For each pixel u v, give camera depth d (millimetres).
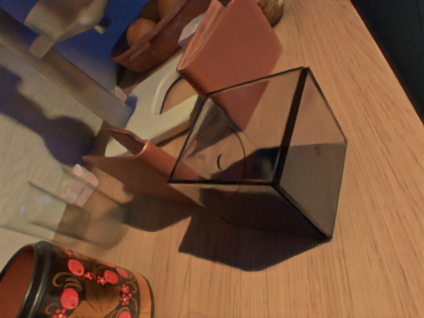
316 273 161
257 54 277
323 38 273
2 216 393
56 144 501
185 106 332
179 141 341
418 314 122
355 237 158
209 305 193
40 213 439
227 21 245
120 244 302
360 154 183
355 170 179
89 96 394
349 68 230
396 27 595
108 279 204
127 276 226
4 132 432
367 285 141
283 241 185
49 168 476
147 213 301
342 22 268
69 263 187
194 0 494
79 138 546
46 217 445
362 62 224
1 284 205
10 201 408
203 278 209
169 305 215
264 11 327
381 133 181
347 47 245
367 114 196
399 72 709
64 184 429
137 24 546
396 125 177
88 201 416
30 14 256
